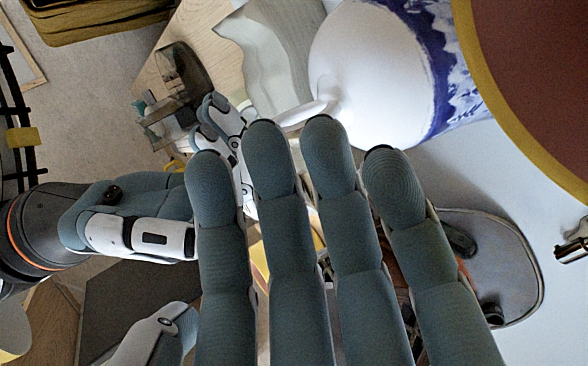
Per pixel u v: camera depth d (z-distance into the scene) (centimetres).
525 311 24.1
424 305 9.3
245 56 33.9
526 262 22.7
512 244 22.6
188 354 93.5
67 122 146.2
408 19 14.1
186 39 60.0
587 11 8.3
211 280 11.5
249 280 11.9
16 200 25.8
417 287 9.6
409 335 22.8
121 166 156.1
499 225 22.6
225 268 11.5
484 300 24.6
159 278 91.9
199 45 56.5
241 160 20.5
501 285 23.7
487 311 23.8
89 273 155.2
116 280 103.5
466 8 7.1
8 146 28.8
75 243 23.7
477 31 7.3
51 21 77.4
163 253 19.6
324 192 10.9
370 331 9.6
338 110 15.2
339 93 15.6
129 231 20.2
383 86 14.4
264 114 34.5
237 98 44.5
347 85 15.2
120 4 83.3
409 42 14.0
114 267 114.1
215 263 11.5
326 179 10.6
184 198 24.9
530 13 7.7
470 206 24.8
